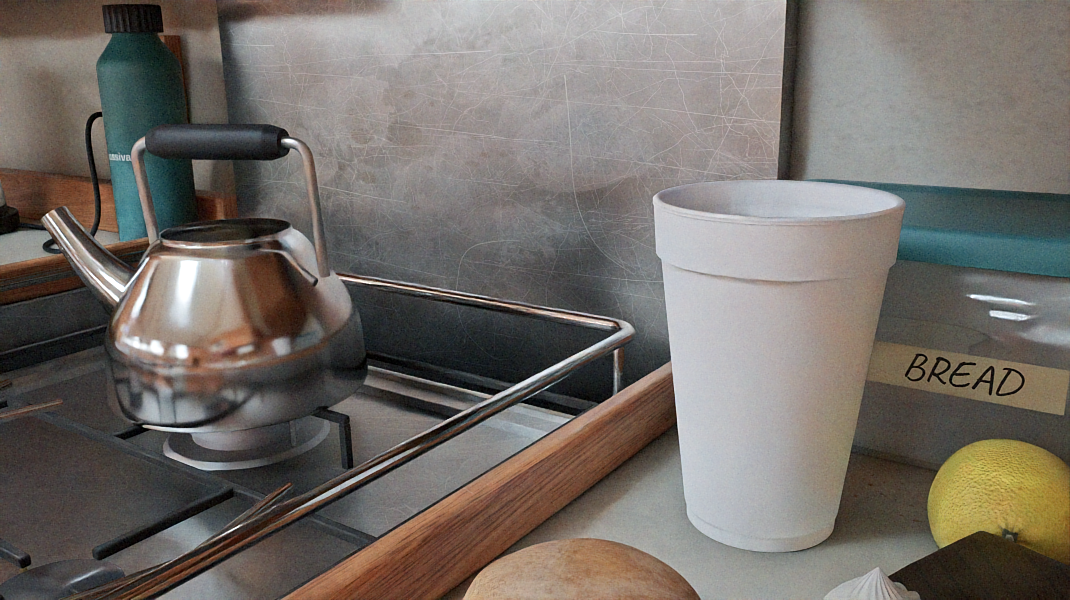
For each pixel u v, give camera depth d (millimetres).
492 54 768
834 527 419
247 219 680
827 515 401
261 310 589
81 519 560
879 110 627
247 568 503
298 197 947
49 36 1192
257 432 638
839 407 380
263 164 967
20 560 445
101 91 939
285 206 962
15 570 506
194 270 589
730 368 374
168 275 591
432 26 797
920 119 613
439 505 373
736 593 370
